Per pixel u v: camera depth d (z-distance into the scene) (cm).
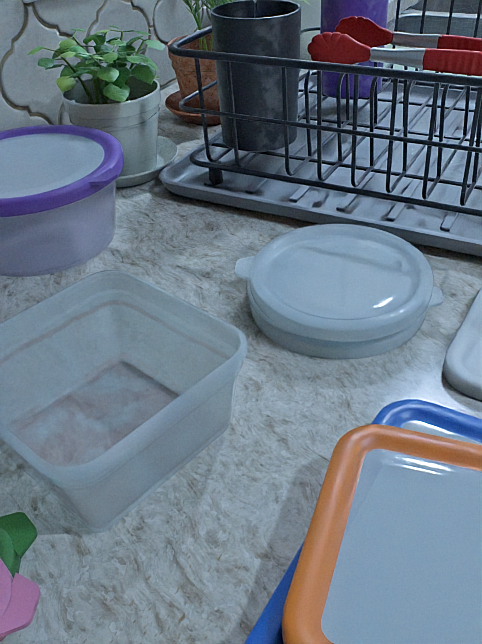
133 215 58.2
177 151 65.2
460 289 46.7
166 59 87.4
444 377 39.2
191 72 72.3
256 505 32.3
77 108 58.4
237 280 48.9
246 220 56.5
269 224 55.8
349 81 69.8
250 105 57.1
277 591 26.3
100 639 27.2
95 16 73.2
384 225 50.9
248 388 39.2
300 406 37.8
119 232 55.8
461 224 52.7
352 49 53.7
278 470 34.0
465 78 43.9
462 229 52.0
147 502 32.7
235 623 27.5
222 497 32.8
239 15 59.1
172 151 66.0
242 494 32.9
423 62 52.2
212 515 31.9
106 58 54.4
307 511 31.9
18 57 65.0
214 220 56.8
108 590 28.9
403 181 59.6
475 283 47.2
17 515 31.2
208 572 29.4
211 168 59.1
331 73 70.2
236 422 37.0
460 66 51.4
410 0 139.9
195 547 30.5
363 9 65.4
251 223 56.0
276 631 25.0
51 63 56.3
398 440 31.2
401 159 63.7
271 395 38.6
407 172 61.2
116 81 56.4
